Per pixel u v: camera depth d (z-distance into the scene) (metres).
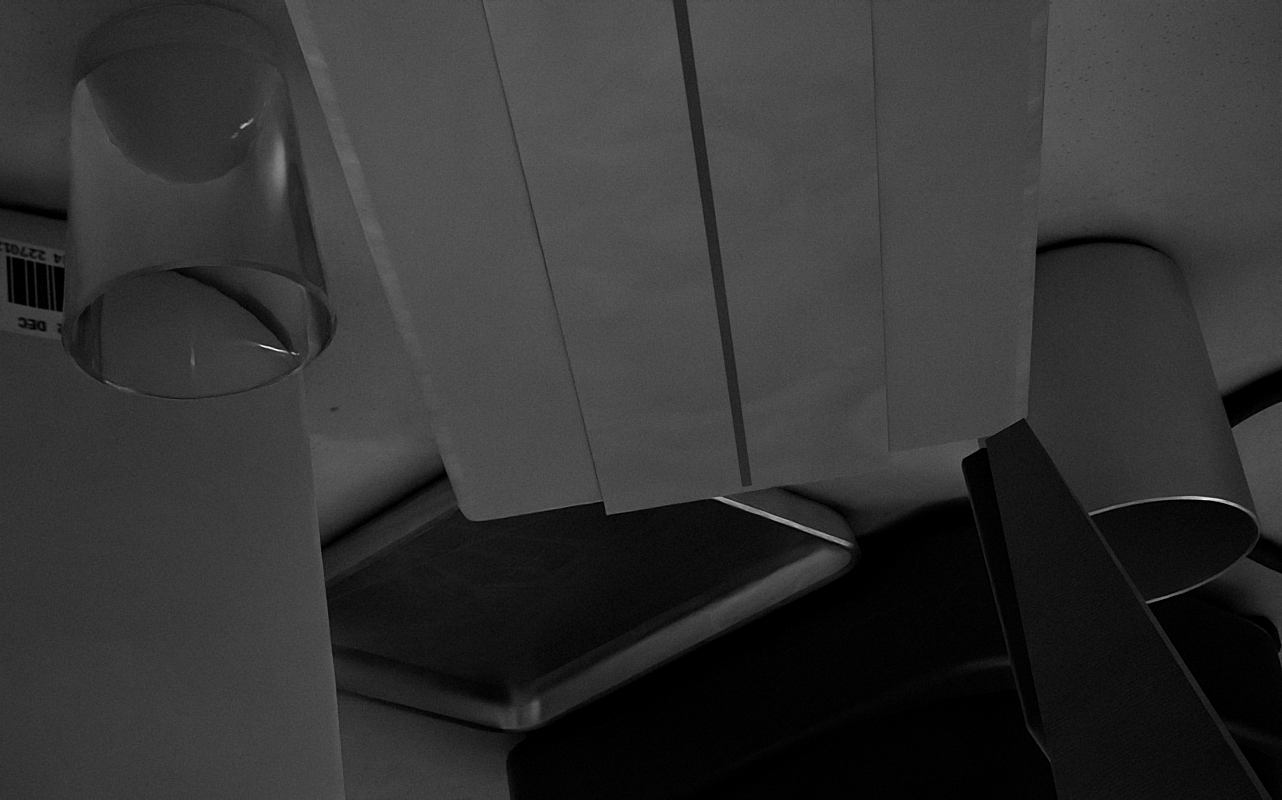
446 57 0.369
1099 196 0.652
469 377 0.442
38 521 0.558
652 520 0.760
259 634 0.572
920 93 0.391
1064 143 0.631
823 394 0.462
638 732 0.829
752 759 0.797
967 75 0.389
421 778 0.904
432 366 0.438
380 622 0.792
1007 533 0.160
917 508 0.782
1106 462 0.638
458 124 0.383
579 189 0.400
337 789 0.567
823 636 0.790
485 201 0.400
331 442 0.704
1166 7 0.591
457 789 0.916
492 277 0.418
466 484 0.473
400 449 0.712
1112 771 0.130
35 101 0.566
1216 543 0.675
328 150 0.595
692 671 0.821
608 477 0.477
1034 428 0.650
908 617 0.771
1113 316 0.656
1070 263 0.663
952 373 0.463
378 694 0.813
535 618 0.804
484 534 0.753
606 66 0.375
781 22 0.372
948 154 0.405
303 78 0.572
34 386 0.573
